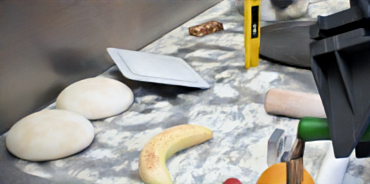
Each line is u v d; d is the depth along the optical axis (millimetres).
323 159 730
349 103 379
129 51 1032
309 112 821
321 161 726
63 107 853
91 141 770
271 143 668
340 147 383
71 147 736
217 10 1478
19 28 806
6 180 679
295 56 1116
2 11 766
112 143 776
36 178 686
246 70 1048
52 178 686
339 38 368
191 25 1341
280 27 1310
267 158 679
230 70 1048
